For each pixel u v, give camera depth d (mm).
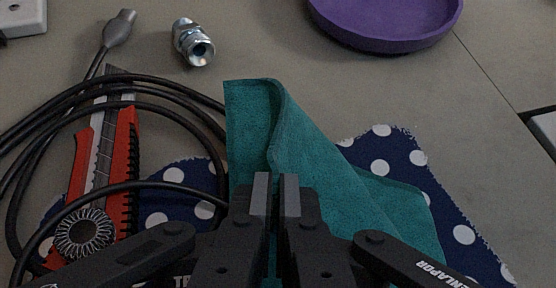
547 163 244
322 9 299
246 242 121
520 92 274
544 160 245
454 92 272
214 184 225
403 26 294
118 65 270
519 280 204
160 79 253
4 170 224
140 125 245
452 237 214
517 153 247
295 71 275
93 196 196
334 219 181
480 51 295
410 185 217
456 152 245
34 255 199
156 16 299
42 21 277
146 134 241
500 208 226
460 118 260
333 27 280
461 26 309
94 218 187
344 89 268
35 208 213
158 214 214
